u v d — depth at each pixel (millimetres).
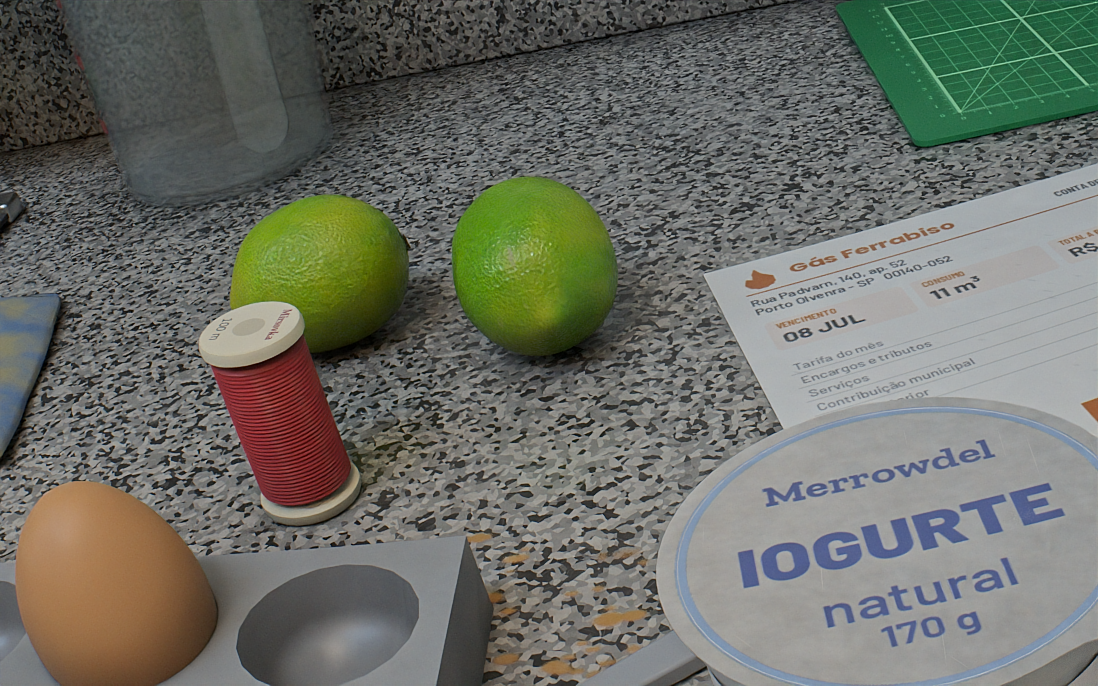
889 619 166
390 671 235
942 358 359
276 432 311
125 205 551
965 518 183
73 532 230
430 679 233
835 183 477
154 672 232
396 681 233
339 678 259
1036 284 388
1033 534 177
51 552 227
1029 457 194
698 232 456
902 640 161
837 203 462
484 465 339
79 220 541
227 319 321
